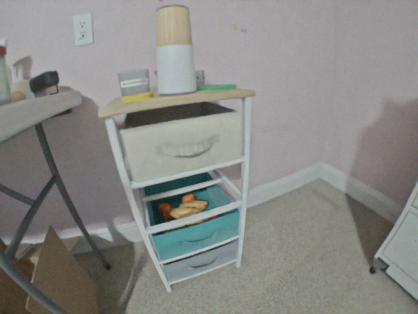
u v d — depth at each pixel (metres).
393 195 0.671
